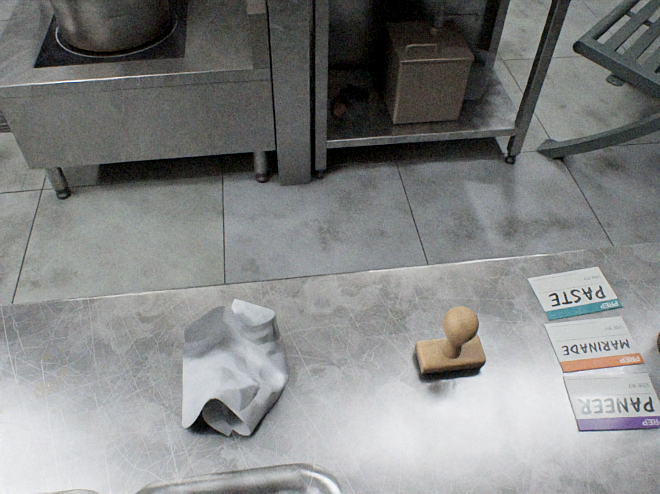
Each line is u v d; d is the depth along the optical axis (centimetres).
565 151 199.9
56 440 49.6
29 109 158.9
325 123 178.6
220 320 54.1
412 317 58.7
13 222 180.7
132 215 183.6
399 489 47.6
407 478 48.2
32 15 177.1
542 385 54.0
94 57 161.4
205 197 189.4
